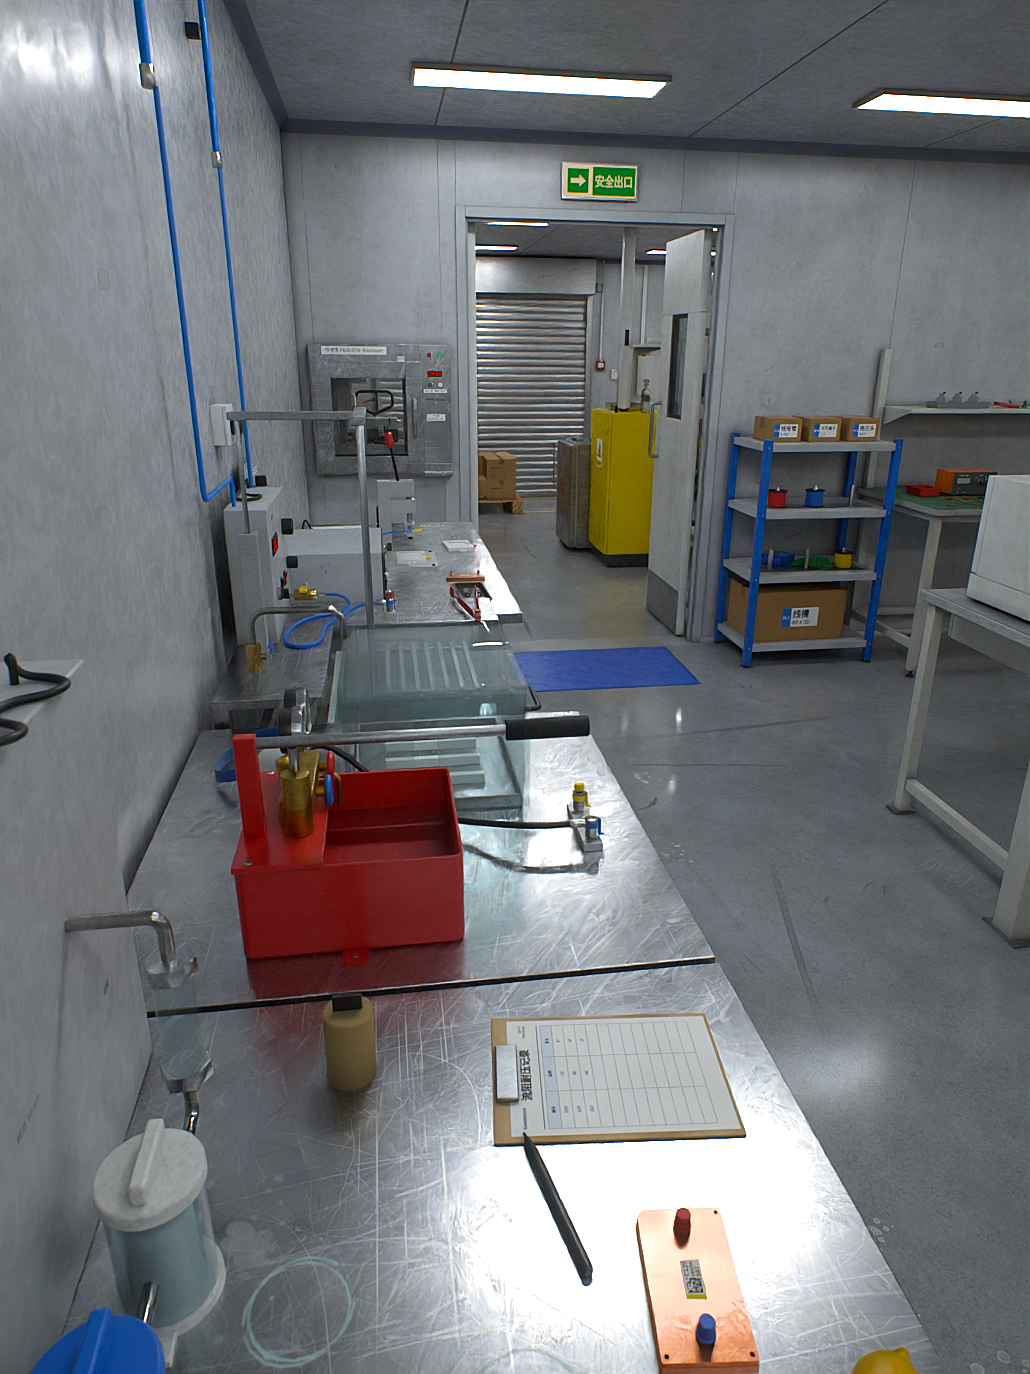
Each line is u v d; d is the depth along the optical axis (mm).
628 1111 831
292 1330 646
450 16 2642
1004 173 4390
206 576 1832
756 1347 626
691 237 4559
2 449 873
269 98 3431
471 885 1188
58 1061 658
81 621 1074
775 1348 637
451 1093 854
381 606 2300
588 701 4144
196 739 1667
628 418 6376
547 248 8453
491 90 3314
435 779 1252
